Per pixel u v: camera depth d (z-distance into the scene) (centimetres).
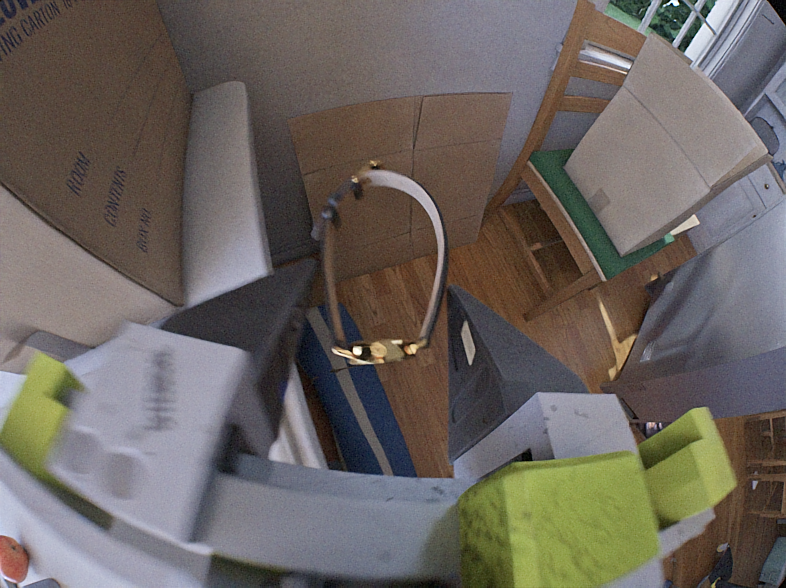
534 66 53.4
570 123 77.5
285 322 6.2
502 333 7.6
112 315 18.0
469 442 6.4
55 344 16.3
